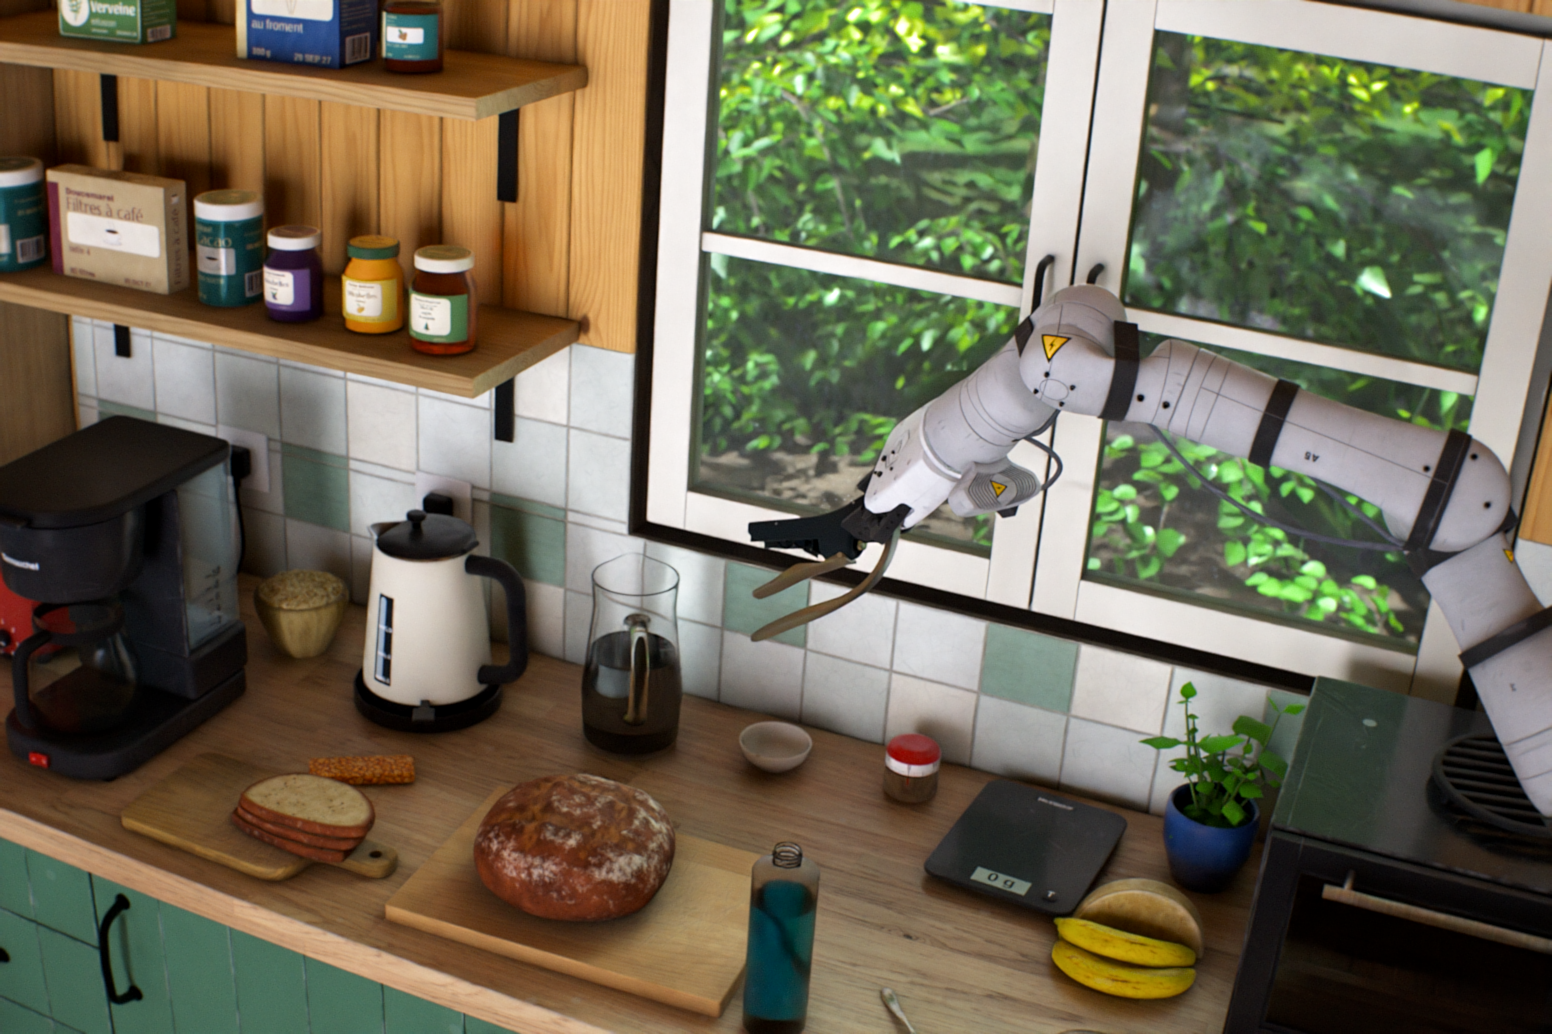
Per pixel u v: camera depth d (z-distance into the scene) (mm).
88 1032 2065
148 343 2414
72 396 2499
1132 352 1408
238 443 2408
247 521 2456
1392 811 1616
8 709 2104
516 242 2135
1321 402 1388
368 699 2167
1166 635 2004
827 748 2168
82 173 2140
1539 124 1663
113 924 1968
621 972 1720
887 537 1640
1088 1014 1737
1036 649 2063
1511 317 1738
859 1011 1722
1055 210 1882
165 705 2070
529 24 2027
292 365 2330
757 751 2139
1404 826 1593
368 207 2198
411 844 1923
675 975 1722
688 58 1977
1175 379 1405
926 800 2076
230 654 2126
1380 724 1764
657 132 2057
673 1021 1690
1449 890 1528
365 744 2100
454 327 1978
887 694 2162
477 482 2281
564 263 2120
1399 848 1559
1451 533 1352
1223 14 1743
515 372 2018
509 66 1988
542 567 2289
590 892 1750
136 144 2303
